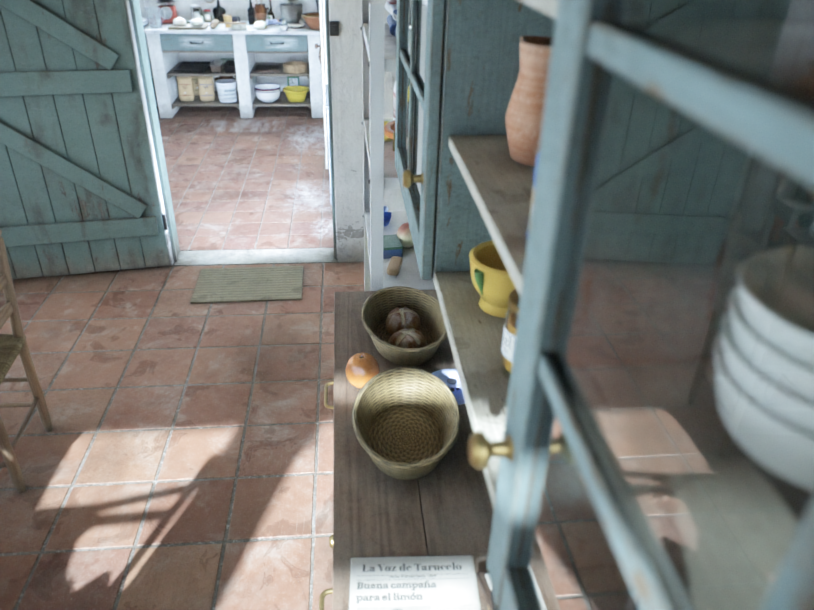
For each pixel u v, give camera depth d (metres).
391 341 1.588
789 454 0.365
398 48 1.486
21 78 3.155
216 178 5.115
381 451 1.309
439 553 1.109
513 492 0.533
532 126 0.863
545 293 0.439
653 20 0.381
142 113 3.382
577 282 0.473
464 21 0.943
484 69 0.979
